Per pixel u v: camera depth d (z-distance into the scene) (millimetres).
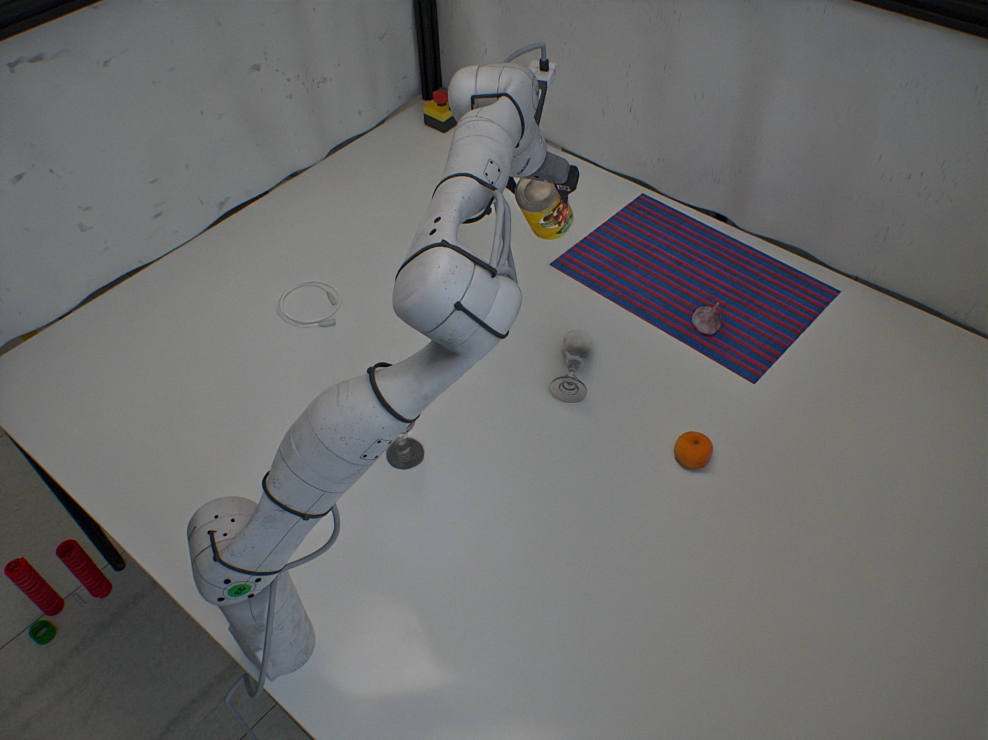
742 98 1580
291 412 1437
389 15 1917
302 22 1729
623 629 1164
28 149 1411
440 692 1109
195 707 1809
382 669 1131
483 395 1456
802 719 1078
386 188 1869
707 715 1083
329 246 1736
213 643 1905
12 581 1826
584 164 1919
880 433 1386
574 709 1091
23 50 1320
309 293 1640
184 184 1684
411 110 2089
